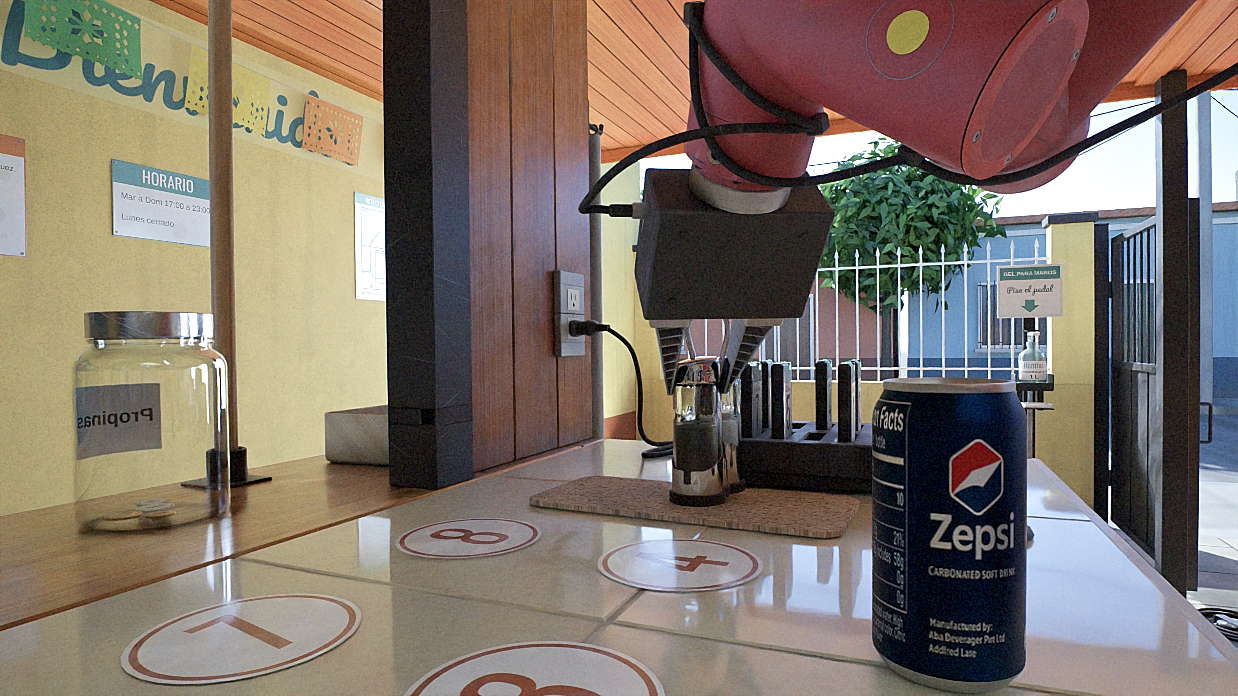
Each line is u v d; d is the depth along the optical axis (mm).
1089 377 3927
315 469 770
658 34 2104
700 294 468
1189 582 2796
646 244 462
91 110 1702
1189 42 2122
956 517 258
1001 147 305
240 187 2094
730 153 394
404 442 667
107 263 1739
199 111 1941
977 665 258
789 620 337
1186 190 2381
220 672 286
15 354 1553
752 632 324
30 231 1581
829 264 13229
